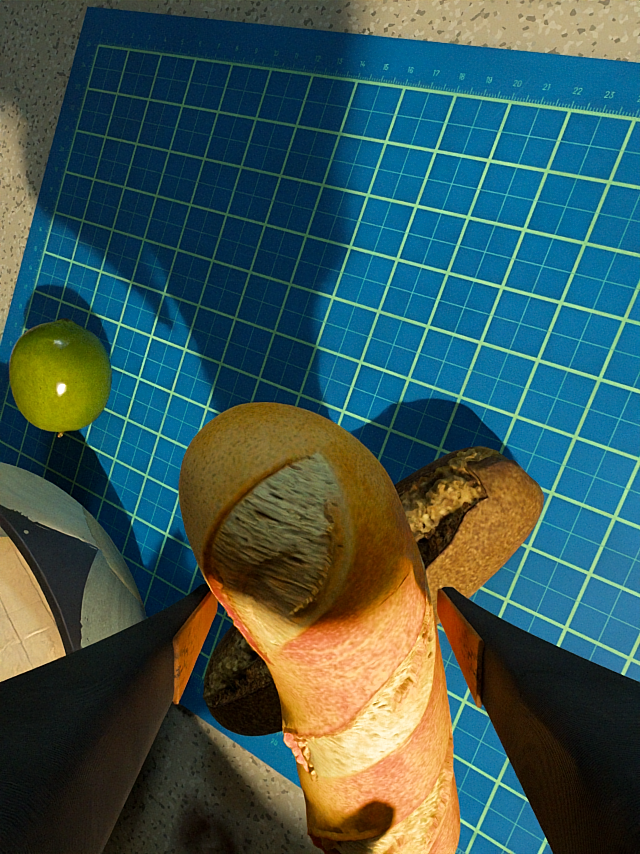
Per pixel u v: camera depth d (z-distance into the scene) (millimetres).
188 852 313
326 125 276
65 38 350
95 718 78
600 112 228
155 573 318
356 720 139
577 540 231
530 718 86
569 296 232
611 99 226
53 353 286
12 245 369
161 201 316
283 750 285
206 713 304
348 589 123
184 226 310
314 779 156
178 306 312
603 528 227
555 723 80
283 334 285
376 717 142
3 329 373
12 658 262
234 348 297
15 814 59
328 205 276
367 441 267
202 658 305
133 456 324
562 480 233
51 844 61
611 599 226
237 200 296
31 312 357
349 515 121
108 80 332
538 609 237
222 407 300
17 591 280
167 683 107
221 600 132
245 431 125
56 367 286
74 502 291
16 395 294
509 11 245
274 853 291
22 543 243
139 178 323
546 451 236
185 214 310
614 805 63
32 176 362
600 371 228
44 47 358
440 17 257
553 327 235
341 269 273
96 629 246
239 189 296
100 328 334
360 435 269
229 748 302
